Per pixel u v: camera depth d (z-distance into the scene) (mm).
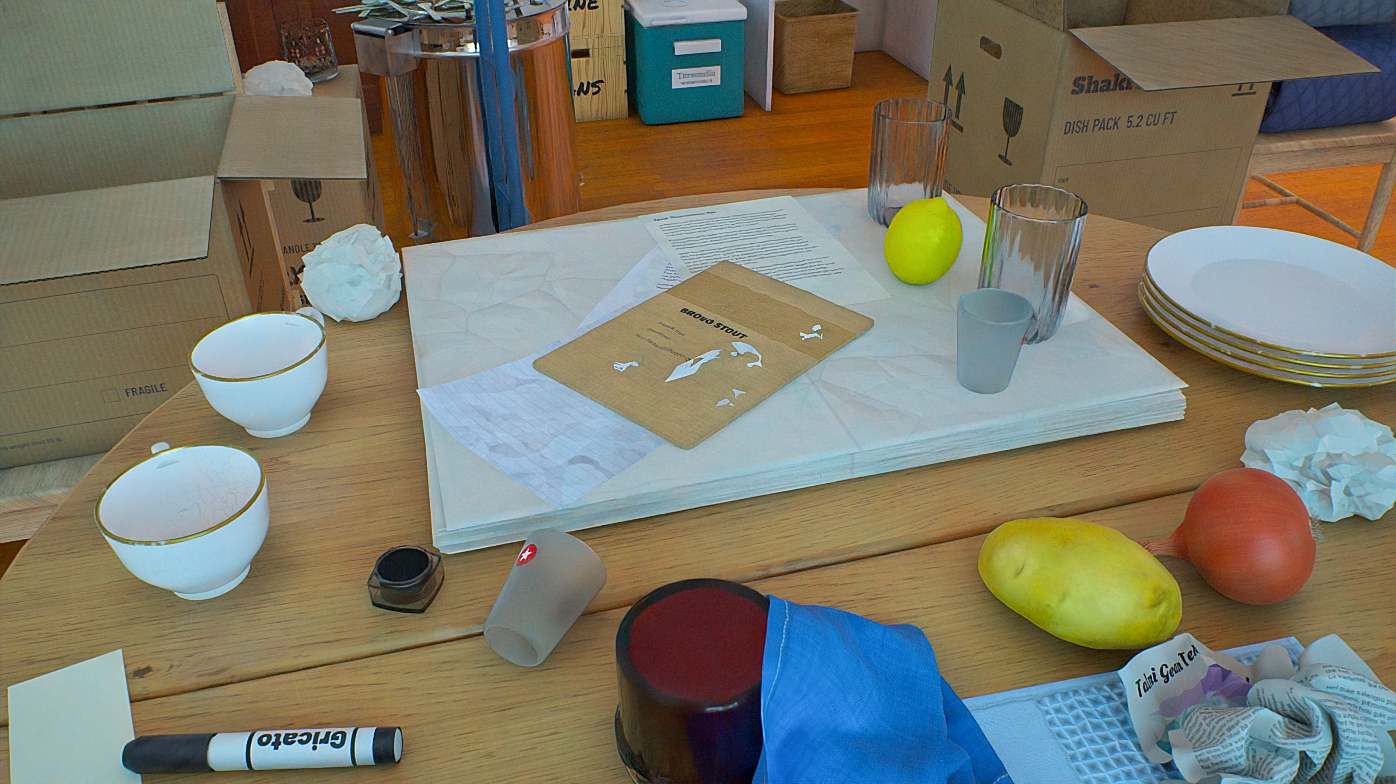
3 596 577
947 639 552
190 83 1286
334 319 835
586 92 3401
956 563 600
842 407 693
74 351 1120
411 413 726
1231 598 558
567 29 2322
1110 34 1711
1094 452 688
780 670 439
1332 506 613
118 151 1302
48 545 612
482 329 778
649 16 3216
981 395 704
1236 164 1967
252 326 721
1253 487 545
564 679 530
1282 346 714
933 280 818
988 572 551
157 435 705
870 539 618
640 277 845
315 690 523
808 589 583
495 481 628
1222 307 786
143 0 1228
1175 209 1986
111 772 481
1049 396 703
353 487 658
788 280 838
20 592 579
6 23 1196
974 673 533
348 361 783
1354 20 1964
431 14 2155
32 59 1222
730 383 709
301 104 1301
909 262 801
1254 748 452
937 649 546
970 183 2104
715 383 709
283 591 582
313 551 609
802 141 3296
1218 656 530
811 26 3561
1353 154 2112
